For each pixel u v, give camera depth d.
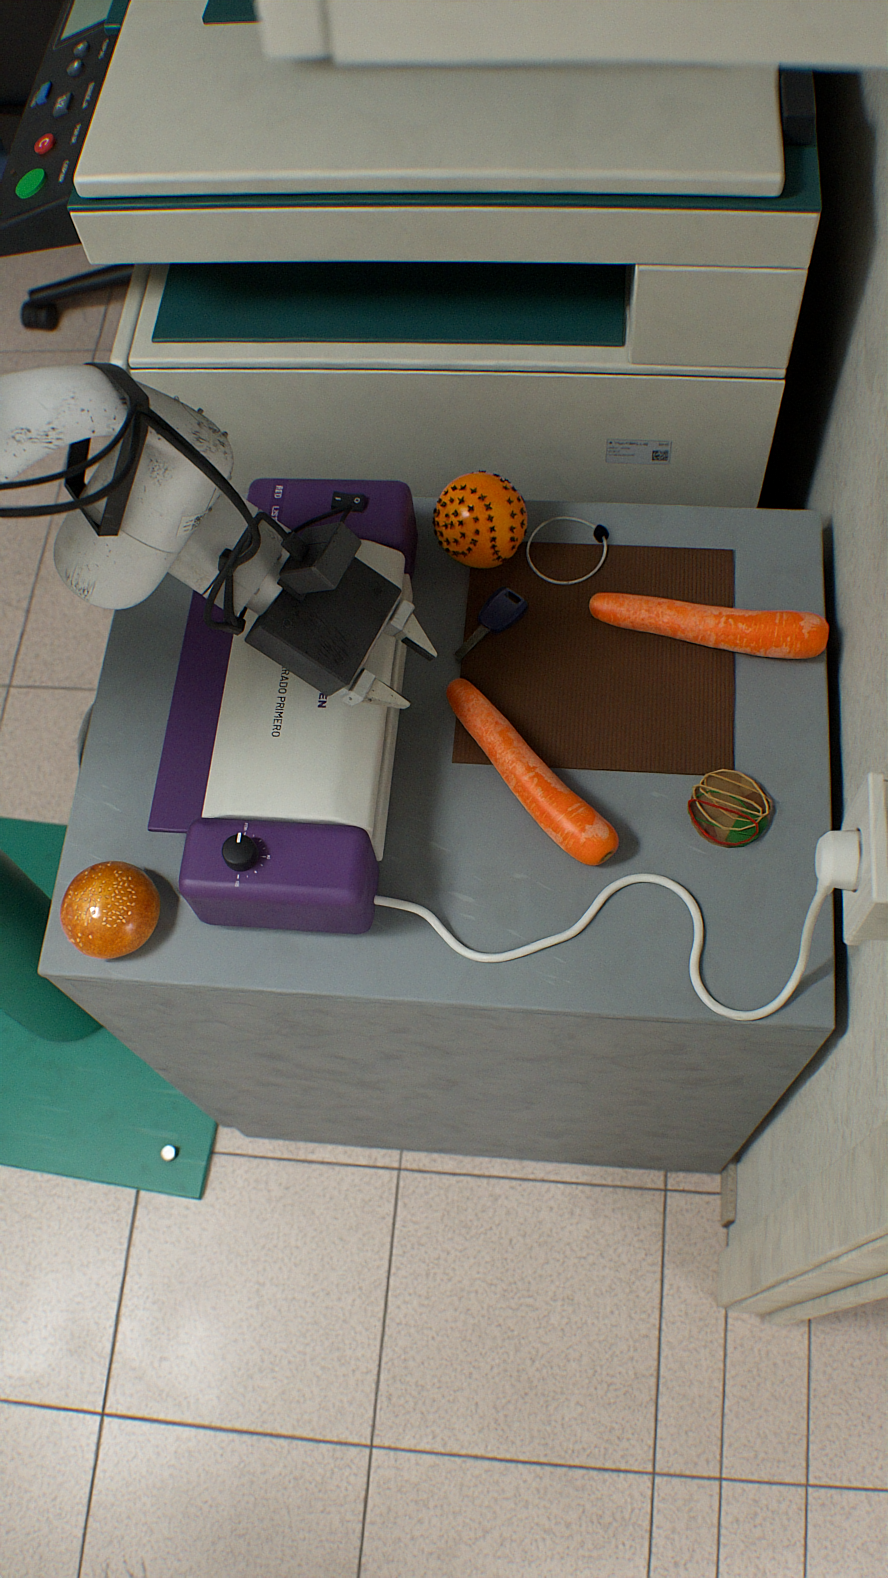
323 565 0.887
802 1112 1.172
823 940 1.011
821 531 1.156
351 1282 1.632
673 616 1.096
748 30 0.339
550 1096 1.298
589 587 1.148
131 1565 1.523
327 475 1.308
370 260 1.046
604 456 1.240
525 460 1.257
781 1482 1.501
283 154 0.987
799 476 1.382
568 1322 1.592
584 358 1.135
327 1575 1.502
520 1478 1.527
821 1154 1.072
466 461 1.267
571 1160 1.639
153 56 1.049
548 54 0.353
